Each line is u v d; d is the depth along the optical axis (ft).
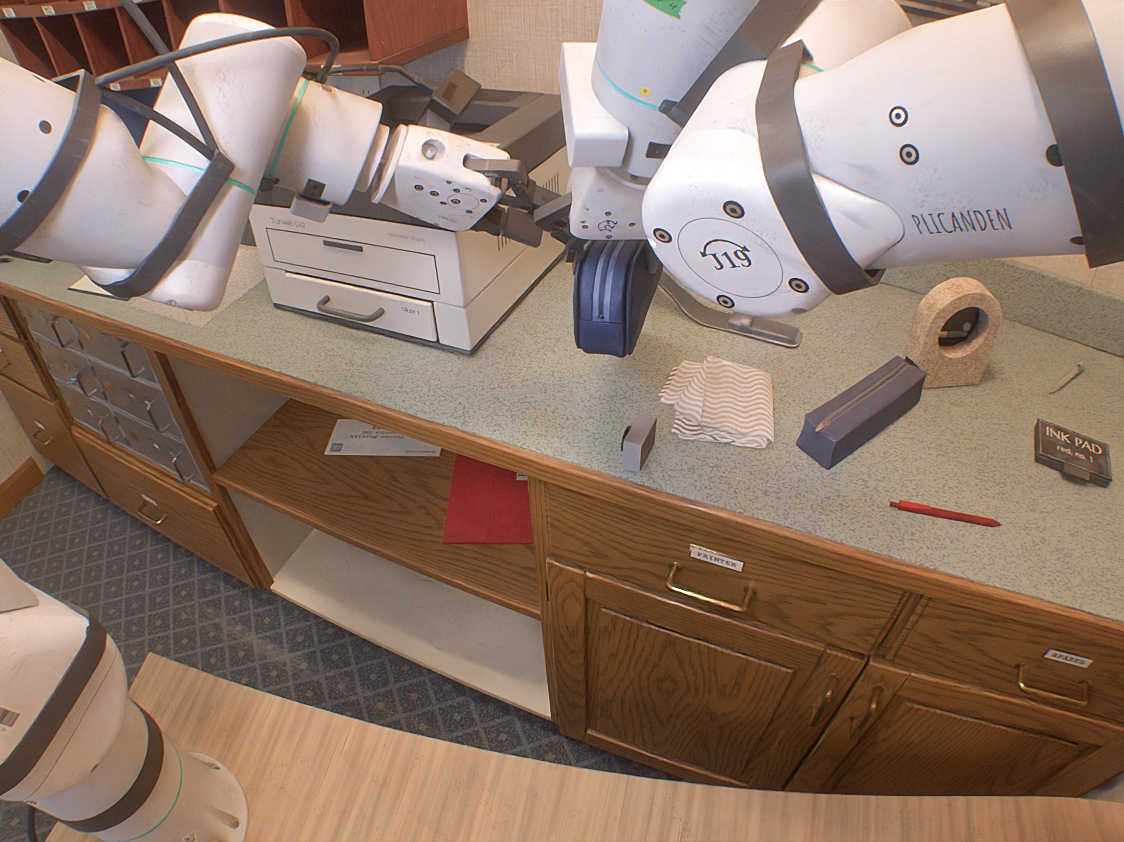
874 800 2.025
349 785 2.139
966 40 0.672
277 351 3.206
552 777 2.177
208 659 5.214
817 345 3.131
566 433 2.737
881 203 0.826
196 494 4.753
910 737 2.943
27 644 0.983
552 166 3.304
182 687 2.381
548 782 2.163
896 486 2.478
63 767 1.060
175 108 1.315
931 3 2.498
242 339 3.298
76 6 3.498
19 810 4.069
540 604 3.577
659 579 2.905
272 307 3.503
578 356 3.097
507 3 3.441
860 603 2.492
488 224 2.194
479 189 1.932
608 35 1.263
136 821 1.546
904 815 1.967
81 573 5.805
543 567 3.337
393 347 3.188
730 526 2.427
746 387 2.806
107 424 4.941
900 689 2.721
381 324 3.185
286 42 1.395
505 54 3.660
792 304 1.049
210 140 1.321
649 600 3.028
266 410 4.879
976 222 0.755
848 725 3.052
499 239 3.029
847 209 0.851
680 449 2.657
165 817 1.638
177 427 4.271
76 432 5.342
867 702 2.872
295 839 1.973
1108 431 2.652
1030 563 2.167
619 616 3.241
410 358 3.121
